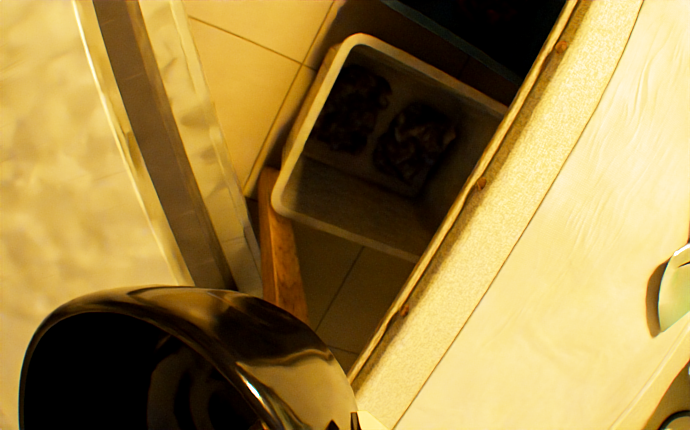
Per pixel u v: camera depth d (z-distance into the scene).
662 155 0.259
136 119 0.804
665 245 0.290
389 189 1.208
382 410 0.308
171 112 0.893
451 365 0.298
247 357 0.121
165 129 0.822
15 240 0.378
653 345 0.334
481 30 1.076
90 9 0.348
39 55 0.319
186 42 0.865
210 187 0.986
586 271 0.285
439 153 1.191
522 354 0.306
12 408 0.458
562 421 0.351
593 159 0.252
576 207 0.263
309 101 0.979
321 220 0.894
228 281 1.014
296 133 0.914
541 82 0.242
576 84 0.233
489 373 0.307
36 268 0.393
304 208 0.904
